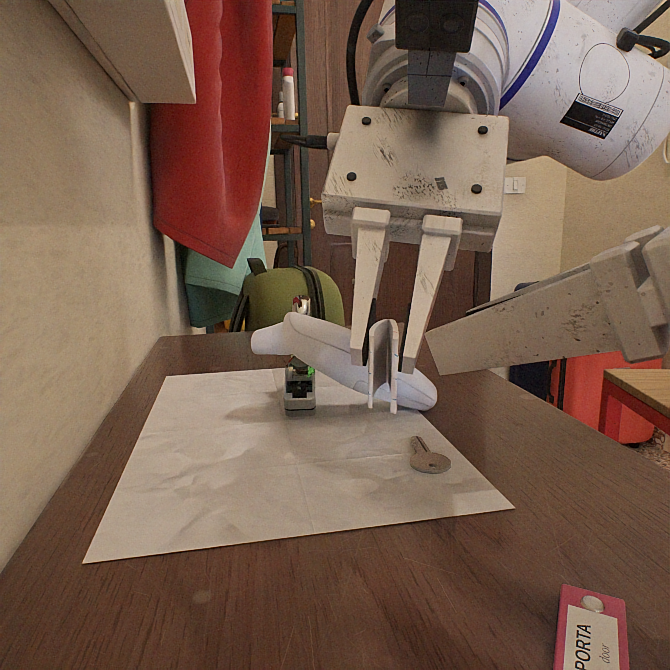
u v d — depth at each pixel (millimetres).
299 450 337
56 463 313
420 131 319
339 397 438
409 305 268
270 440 353
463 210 286
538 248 2685
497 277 2677
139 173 660
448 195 291
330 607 199
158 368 545
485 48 325
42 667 175
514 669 170
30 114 305
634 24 549
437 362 223
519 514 259
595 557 225
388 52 329
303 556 230
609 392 964
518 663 172
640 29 527
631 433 2086
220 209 750
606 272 160
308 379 395
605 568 217
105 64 480
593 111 398
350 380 398
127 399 448
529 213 2636
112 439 363
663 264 140
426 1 258
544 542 236
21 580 218
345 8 2279
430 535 243
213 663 175
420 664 172
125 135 585
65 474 327
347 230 314
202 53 683
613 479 291
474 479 293
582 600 191
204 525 254
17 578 220
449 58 291
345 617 194
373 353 253
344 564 224
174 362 568
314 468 311
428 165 304
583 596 193
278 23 1635
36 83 318
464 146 309
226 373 518
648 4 541
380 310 2599
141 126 697
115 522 259
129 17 375
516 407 407
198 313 1107
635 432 2090
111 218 493
